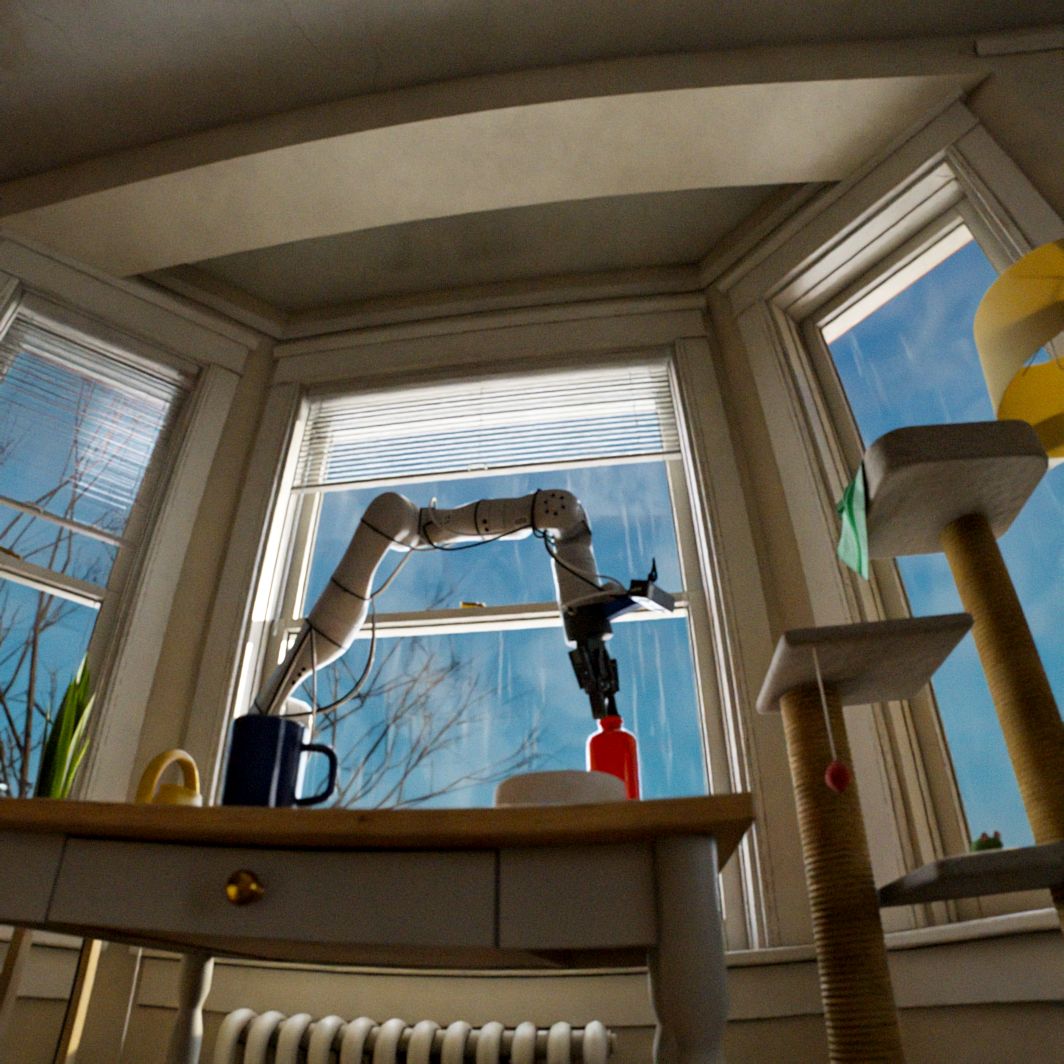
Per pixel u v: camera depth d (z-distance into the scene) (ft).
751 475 6.350
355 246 7.957
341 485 7.069
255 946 2.625
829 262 6.447
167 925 2.064
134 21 5.781
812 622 5.312
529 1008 4.267
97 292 7.016
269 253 7.986
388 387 7.668
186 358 7.460
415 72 6.325
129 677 5.636
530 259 8.139
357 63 6.231
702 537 6.211
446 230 7.812
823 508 5.496
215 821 2.071
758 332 6.770
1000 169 4.963
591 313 7.705
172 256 6.991
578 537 4.010
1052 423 3.944
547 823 1.950
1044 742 3.003
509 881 2.029
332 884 2.086
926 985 3.641
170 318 7.470
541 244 7.971
